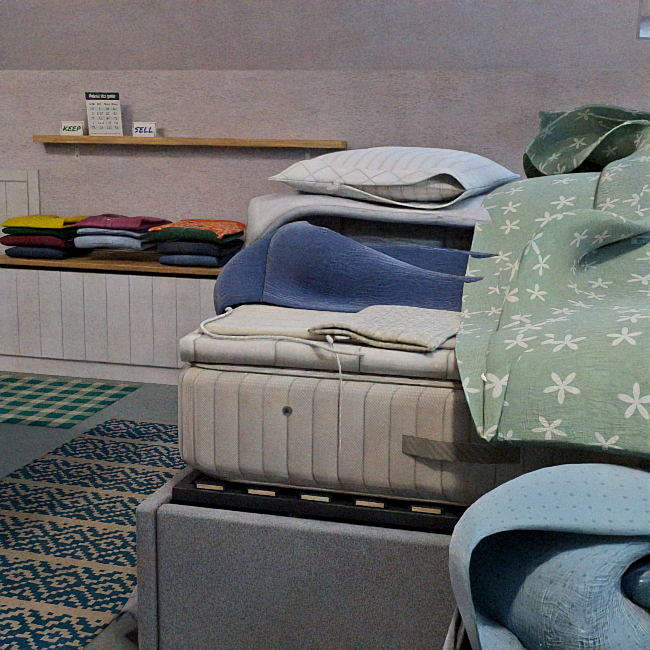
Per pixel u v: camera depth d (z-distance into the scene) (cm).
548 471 146.2
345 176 238.2
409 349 174.8
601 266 199.3
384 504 179.2
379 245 221.1
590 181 228.9
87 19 409.3
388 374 178.0
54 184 446.3
